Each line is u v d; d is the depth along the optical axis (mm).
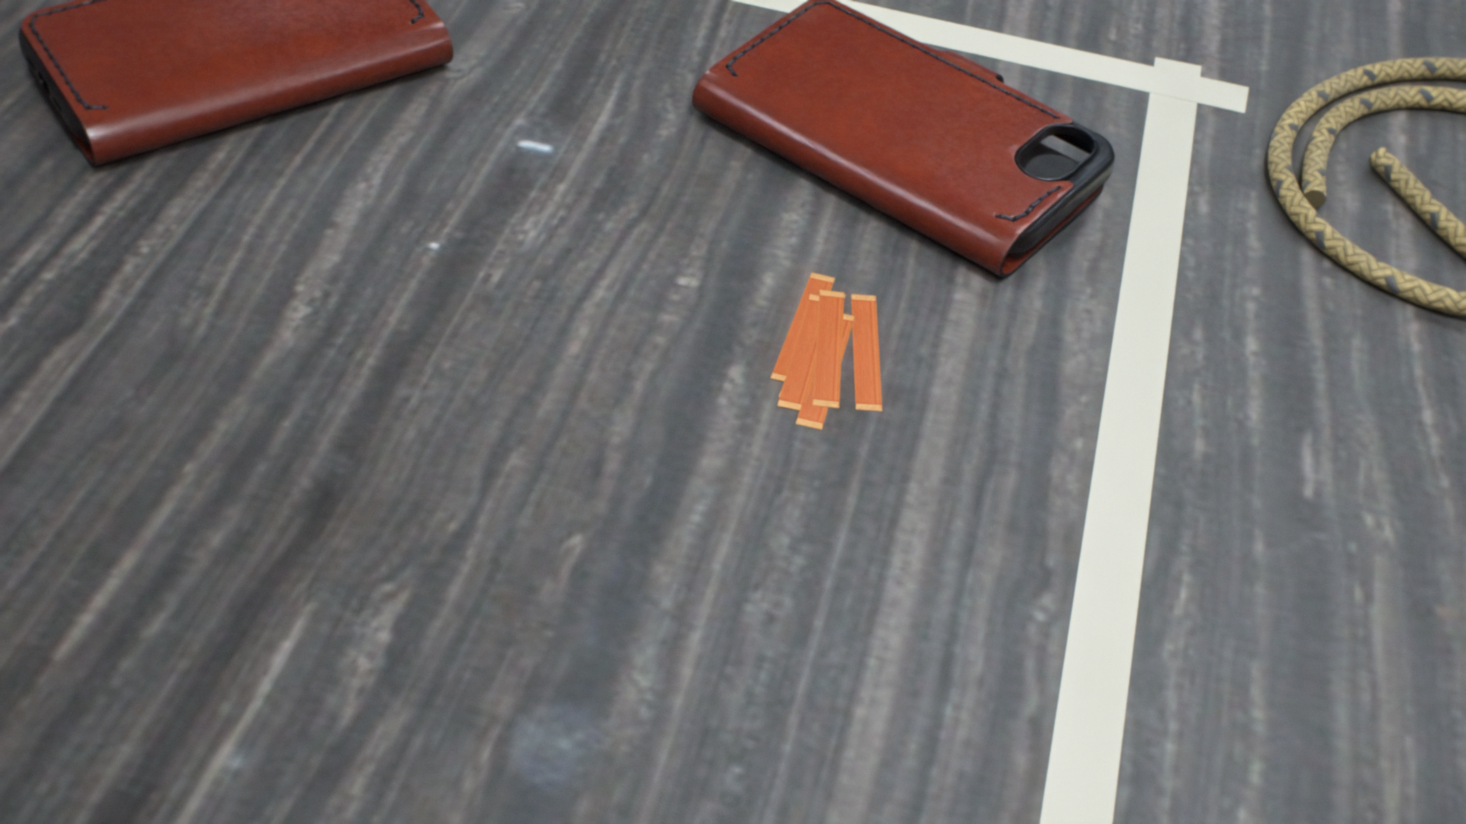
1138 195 735
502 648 553
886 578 584
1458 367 676
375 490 595
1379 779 543
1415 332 688
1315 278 707
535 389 633
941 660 562
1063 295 689
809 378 646
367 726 530
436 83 755
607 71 770
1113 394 652
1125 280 697
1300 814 532
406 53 743
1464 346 684
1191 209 732
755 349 655
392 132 730
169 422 610
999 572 589
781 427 628
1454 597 596
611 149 732
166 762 517
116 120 692
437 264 675
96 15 731
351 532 581
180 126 703
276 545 575
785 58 747
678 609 569
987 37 809
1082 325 677
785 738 538
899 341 664
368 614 559
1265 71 806
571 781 522
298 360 635
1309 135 774
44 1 777
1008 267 695
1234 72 804
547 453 612
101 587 559
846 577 583
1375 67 798
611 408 629
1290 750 548
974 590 583
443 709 536
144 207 686
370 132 729
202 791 511
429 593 566
